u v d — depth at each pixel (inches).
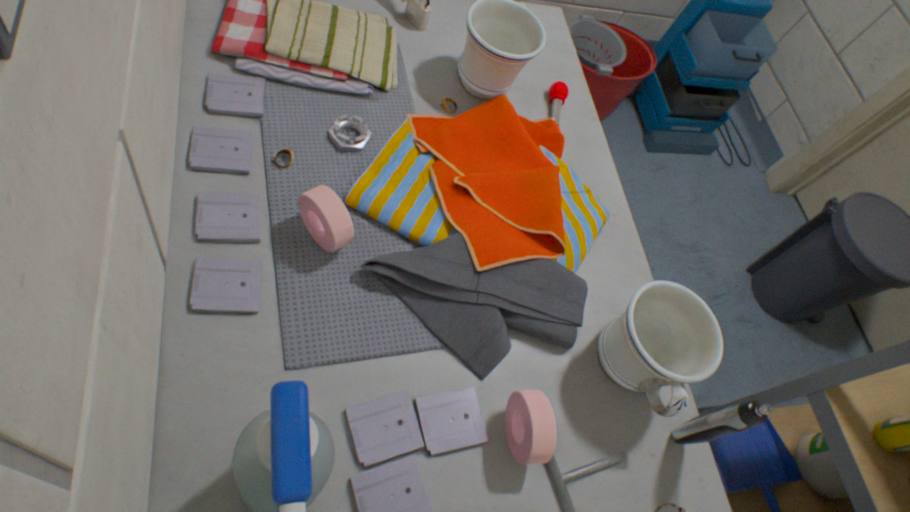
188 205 24.60
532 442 21.24
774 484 58.42
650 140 88.04
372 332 24.03
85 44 12.37
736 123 95.70
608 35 79.92
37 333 9.64
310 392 22.31
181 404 20.88
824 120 81.86
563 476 23.10
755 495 59.35
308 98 28.94
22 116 9.08
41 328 9.81
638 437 25.18
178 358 21.60
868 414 46.29
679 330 25.43
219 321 22.65
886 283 63.62
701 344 24.36
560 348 26.22
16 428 8.80
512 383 24.77
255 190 25.81
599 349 25.77
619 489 23.83
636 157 85.40
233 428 20.98
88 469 12.42
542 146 31.34
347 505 20.80
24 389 9.10
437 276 24.70
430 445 22.29
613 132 86.63
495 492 22.42
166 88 23.10
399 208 26.53
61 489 10.80
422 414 22.77
